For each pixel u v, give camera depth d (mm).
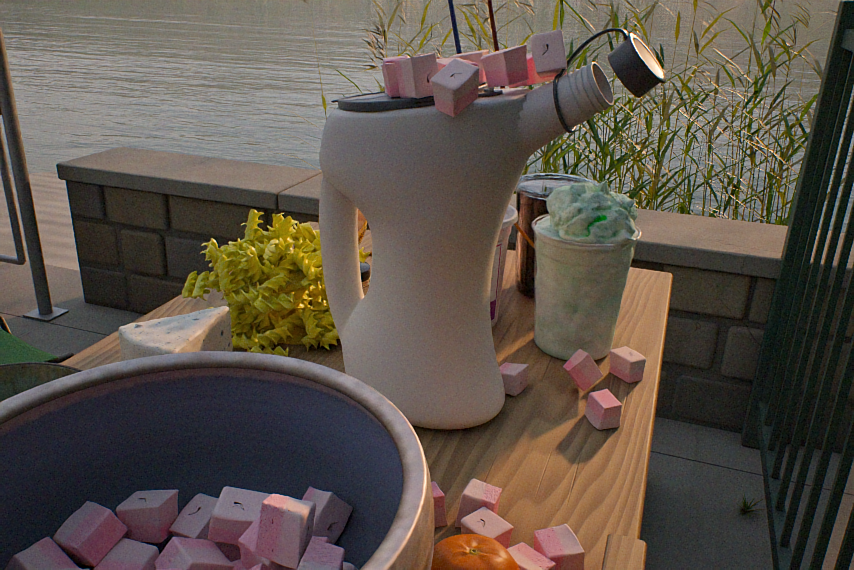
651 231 2126
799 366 1612
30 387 611
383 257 647
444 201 585
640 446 670
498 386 694
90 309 2843
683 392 2191
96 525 450
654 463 2032
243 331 826
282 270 809
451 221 595
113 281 2797
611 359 789
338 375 484
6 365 604
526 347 846
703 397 2176
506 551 471
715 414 2182
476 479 618
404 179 581
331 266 712
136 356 686
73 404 476
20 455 457
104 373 480
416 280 631
